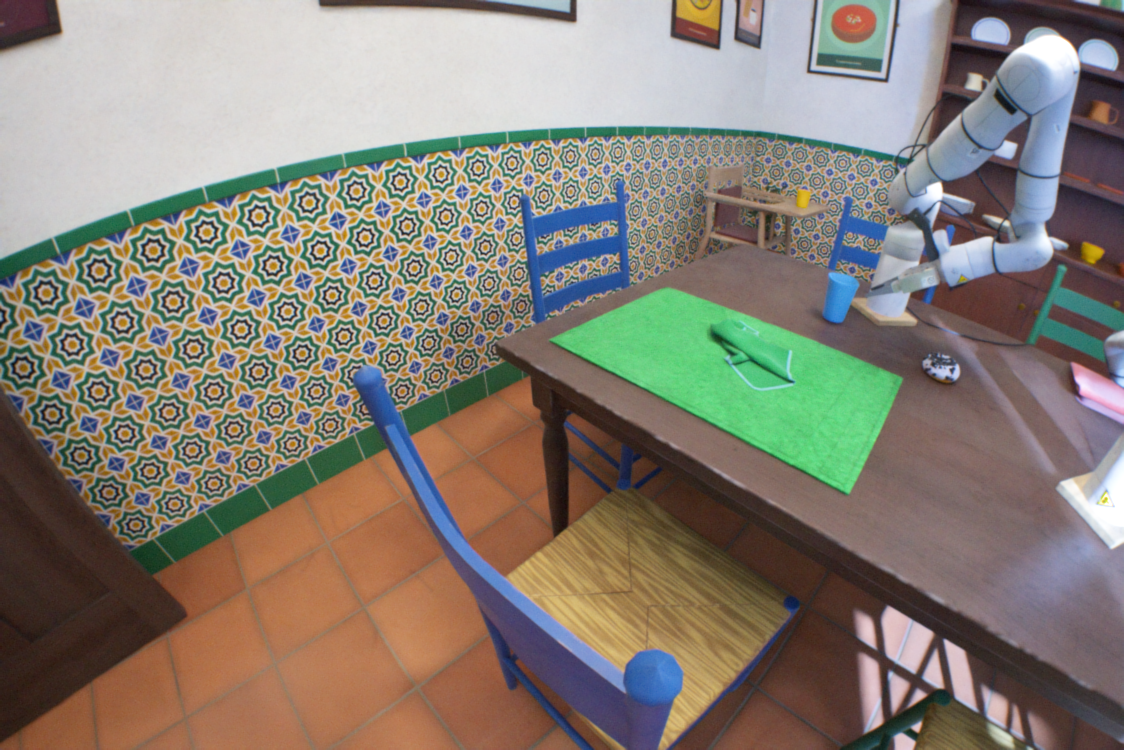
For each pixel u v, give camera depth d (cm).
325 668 95.2
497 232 162.8
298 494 143.8
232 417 116.5
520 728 87.9
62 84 52.2
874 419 63.0
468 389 185.5
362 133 112.3
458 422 180.6
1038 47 35.5
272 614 105.5
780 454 57.0
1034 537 42.5
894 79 196.0
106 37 54.6
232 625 100.5
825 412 64.5
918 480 52.5
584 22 144.6
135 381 90.8
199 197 86.8
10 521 56.4
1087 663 28.2
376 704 89.5
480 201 151.4
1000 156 161.2
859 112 219.6
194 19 66.8
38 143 53.6
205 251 94.0
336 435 147.6
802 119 246.2
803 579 119.9
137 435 95.2
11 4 35.4
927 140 199.5
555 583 73.9
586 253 132.7
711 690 57.9
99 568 75.5
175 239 86.9
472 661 101.2
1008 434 59.7
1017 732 72.3
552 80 148.6
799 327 89.4
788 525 49.9
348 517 137.6
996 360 80.7
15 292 60.2
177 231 86.5
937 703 51.3
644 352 78.6
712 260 123.8
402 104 116.3
